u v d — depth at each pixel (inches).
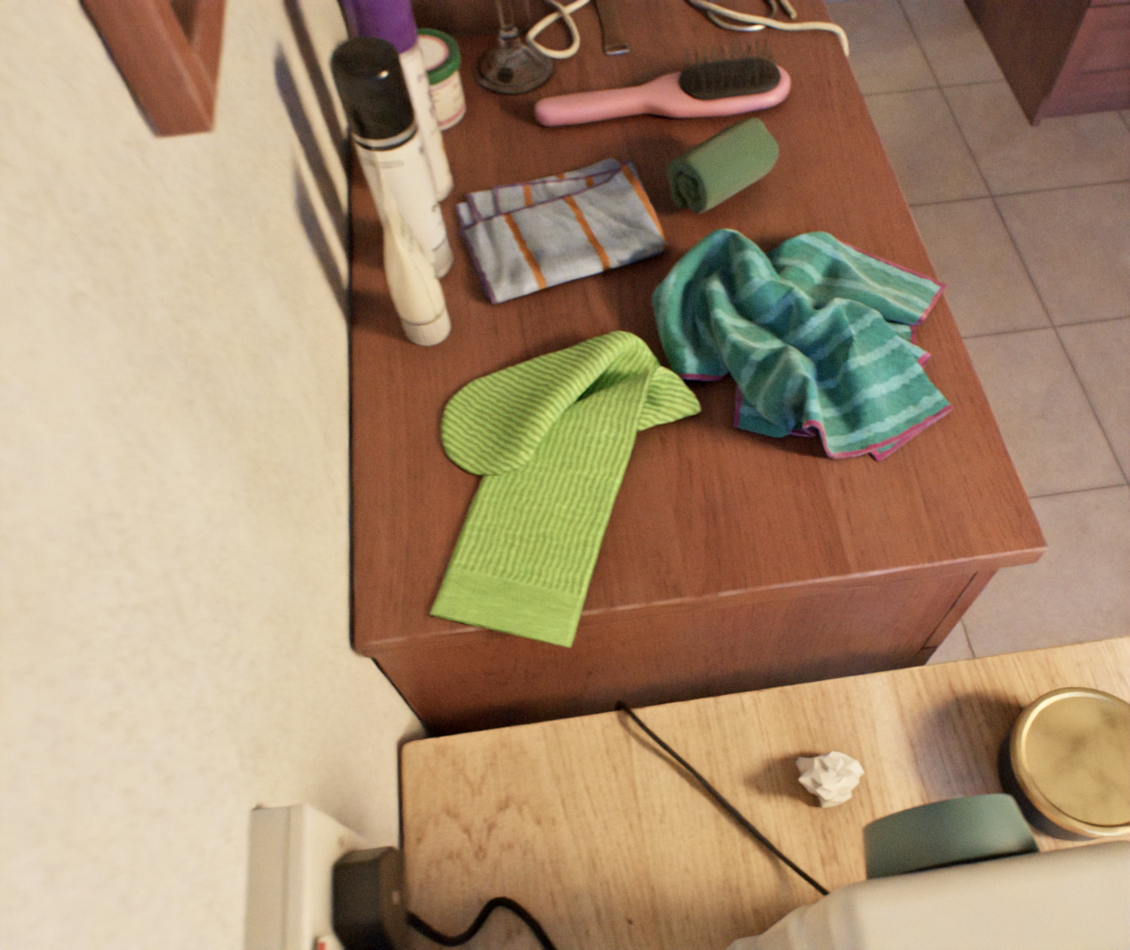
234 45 19.60
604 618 22.45
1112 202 76.59
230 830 13.88
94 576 11.07
